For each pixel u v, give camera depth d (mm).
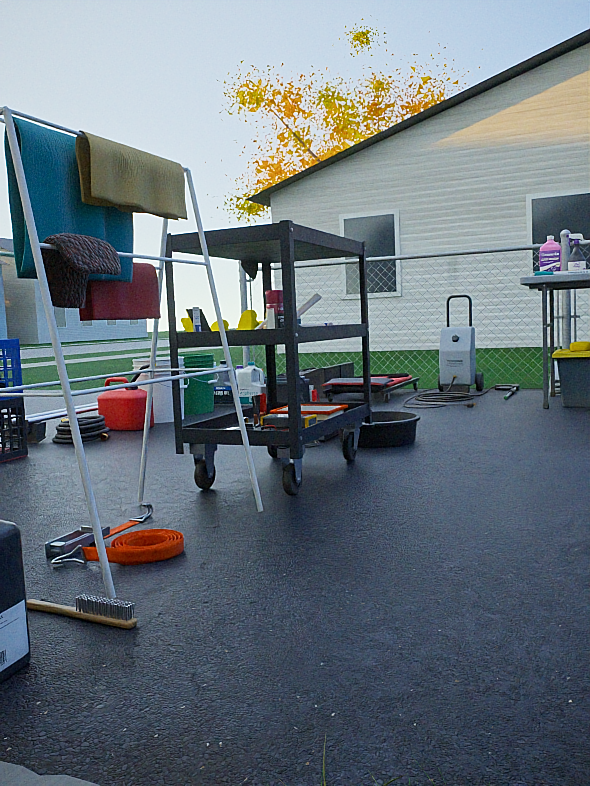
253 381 4614
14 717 972
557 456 2575
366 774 818
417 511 1929
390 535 1726
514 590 1345
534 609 1254
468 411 3898
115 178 1651
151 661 1123
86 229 1630
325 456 2779
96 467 2761
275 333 2073
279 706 973
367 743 878
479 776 804
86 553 1595
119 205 1728
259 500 1971
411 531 1750
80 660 1136
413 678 1033
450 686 1006
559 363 3852
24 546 1766
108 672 1092
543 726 896
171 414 4023
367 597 1345
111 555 1579
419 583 1404
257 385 4584
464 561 1518
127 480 2496
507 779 796
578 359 3807
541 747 852
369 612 1275
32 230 1363
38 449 3257
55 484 2481
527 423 3379
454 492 2119
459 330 4839
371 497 2104
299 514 1953
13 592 1094
